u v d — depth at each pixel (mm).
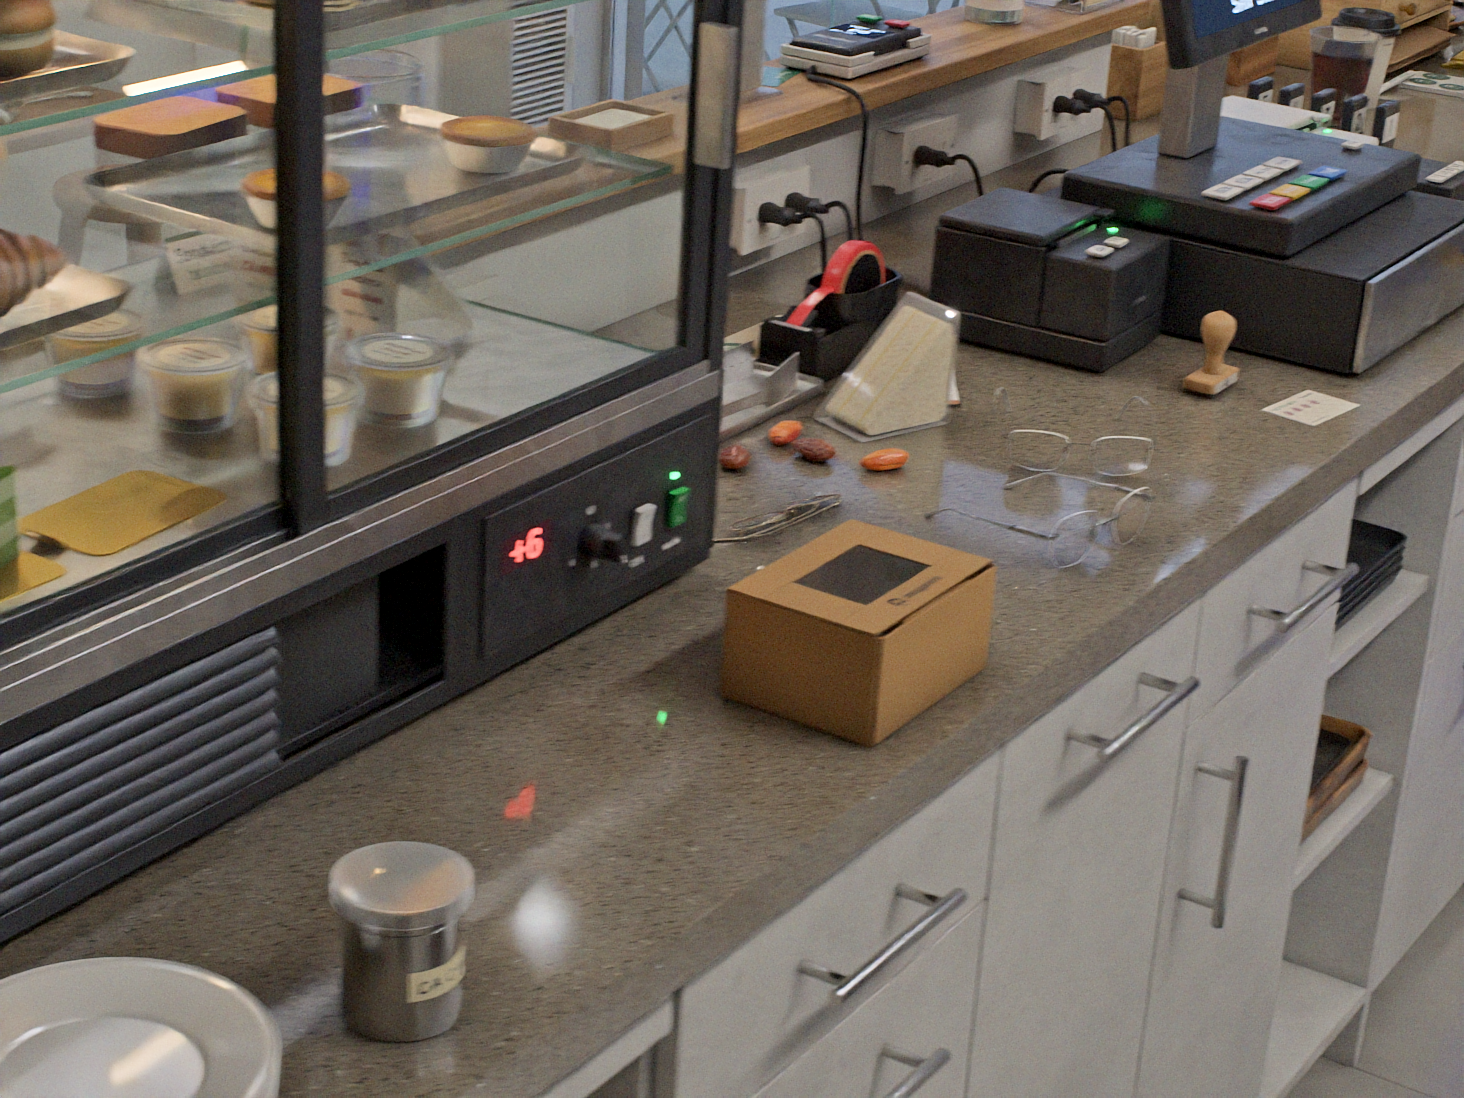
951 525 2166
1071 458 2325
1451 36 4000
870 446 2324
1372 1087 3060
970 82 3103
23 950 1501
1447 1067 3108
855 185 2935
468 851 1633
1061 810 2085
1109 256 2524
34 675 1452
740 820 1689
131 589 1527
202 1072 1348
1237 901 2540
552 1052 1469
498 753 1754
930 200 3081
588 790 1714
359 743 1721
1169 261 2635
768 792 1725
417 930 1411
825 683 1794
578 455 1851
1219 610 2278
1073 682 1981
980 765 1925
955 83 3072
